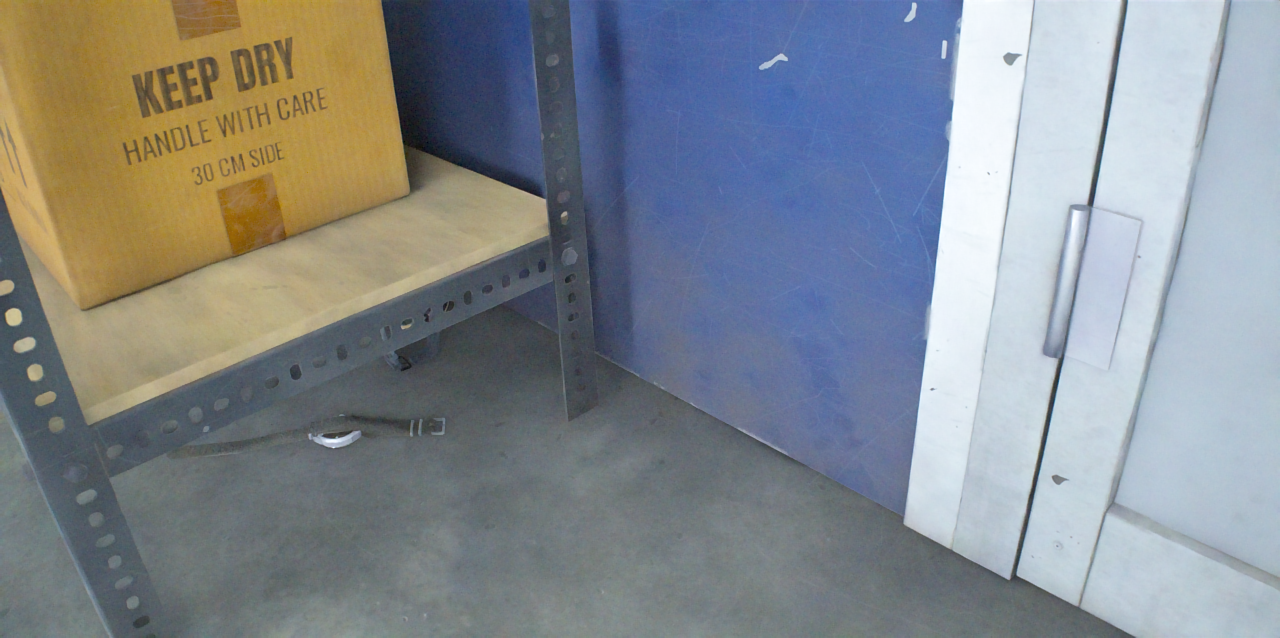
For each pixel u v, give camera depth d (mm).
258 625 680
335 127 793
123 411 595
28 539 764
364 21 777
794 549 734
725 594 695
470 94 984
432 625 678
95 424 583
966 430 672
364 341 1040
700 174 780
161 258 723
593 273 941
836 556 725
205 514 791
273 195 771
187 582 719
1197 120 481
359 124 807
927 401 688
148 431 608
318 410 925
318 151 789
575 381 883
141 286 719
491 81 948
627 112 817
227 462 855
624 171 849
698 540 747
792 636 657
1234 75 469
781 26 664
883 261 676
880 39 610
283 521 782
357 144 813
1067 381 597
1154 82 490
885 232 666
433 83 1029
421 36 1013
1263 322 504
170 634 665
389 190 850
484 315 1082
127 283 709
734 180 754
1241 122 475
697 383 885
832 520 761
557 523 771
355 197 828
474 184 887
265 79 735
